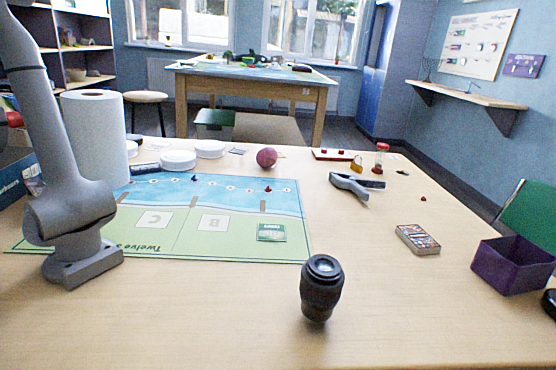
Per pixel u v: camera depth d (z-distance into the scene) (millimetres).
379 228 723
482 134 2636
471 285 570
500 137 2443
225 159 1022
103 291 468
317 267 420
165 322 430
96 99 662
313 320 433
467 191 2769
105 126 691
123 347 391
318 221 724
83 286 473
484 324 488
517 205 1101
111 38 3732
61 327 408
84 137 679
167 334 414
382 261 609
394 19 3499
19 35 425
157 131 3528
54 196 448
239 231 649
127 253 548
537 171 2113
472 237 729
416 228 709
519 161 2257
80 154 693
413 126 3787
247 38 4407
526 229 1049
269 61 3201
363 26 4514
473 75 2760
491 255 569
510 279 540
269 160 950
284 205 773
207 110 2765
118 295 464
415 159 3591
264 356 399
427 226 755
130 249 559
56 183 454
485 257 582
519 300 548
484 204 2559
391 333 453
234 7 4290
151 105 4605
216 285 504
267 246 612
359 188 843
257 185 862
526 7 2287
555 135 2006
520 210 1086
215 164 974
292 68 2790
